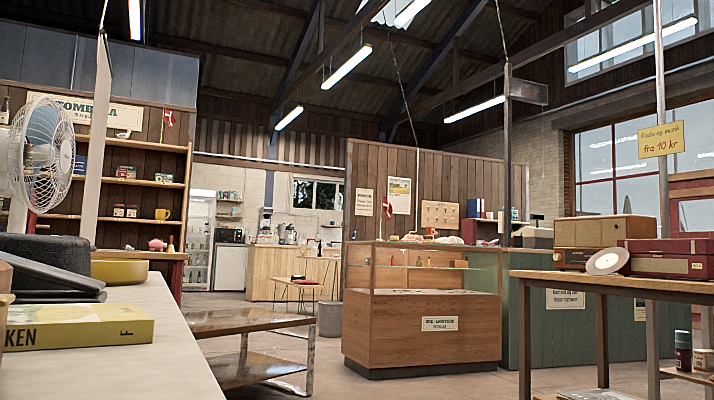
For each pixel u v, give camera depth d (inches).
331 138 422.41
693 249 66.54
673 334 170.67
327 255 313.49
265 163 393.63
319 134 416.36
